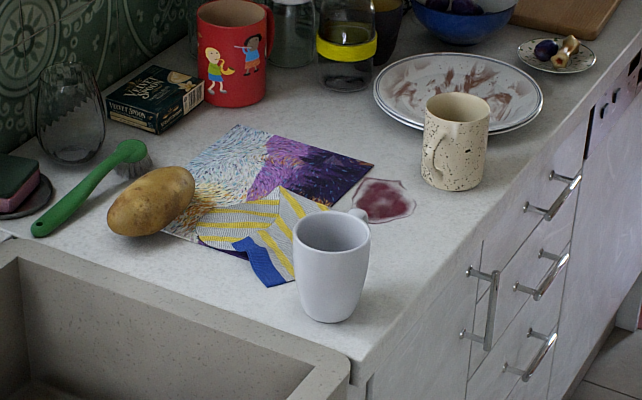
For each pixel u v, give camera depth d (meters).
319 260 1.451
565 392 2.751
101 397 1.638
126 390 1.610
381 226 1.678
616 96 2.200
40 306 1.616
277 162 1.791
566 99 1.969
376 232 1.666
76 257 1.595
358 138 1.856
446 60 2.008
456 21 2.030
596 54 2.094
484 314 1.906
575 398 2.819
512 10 2.060
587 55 2.060
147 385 1.588
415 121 1.843
